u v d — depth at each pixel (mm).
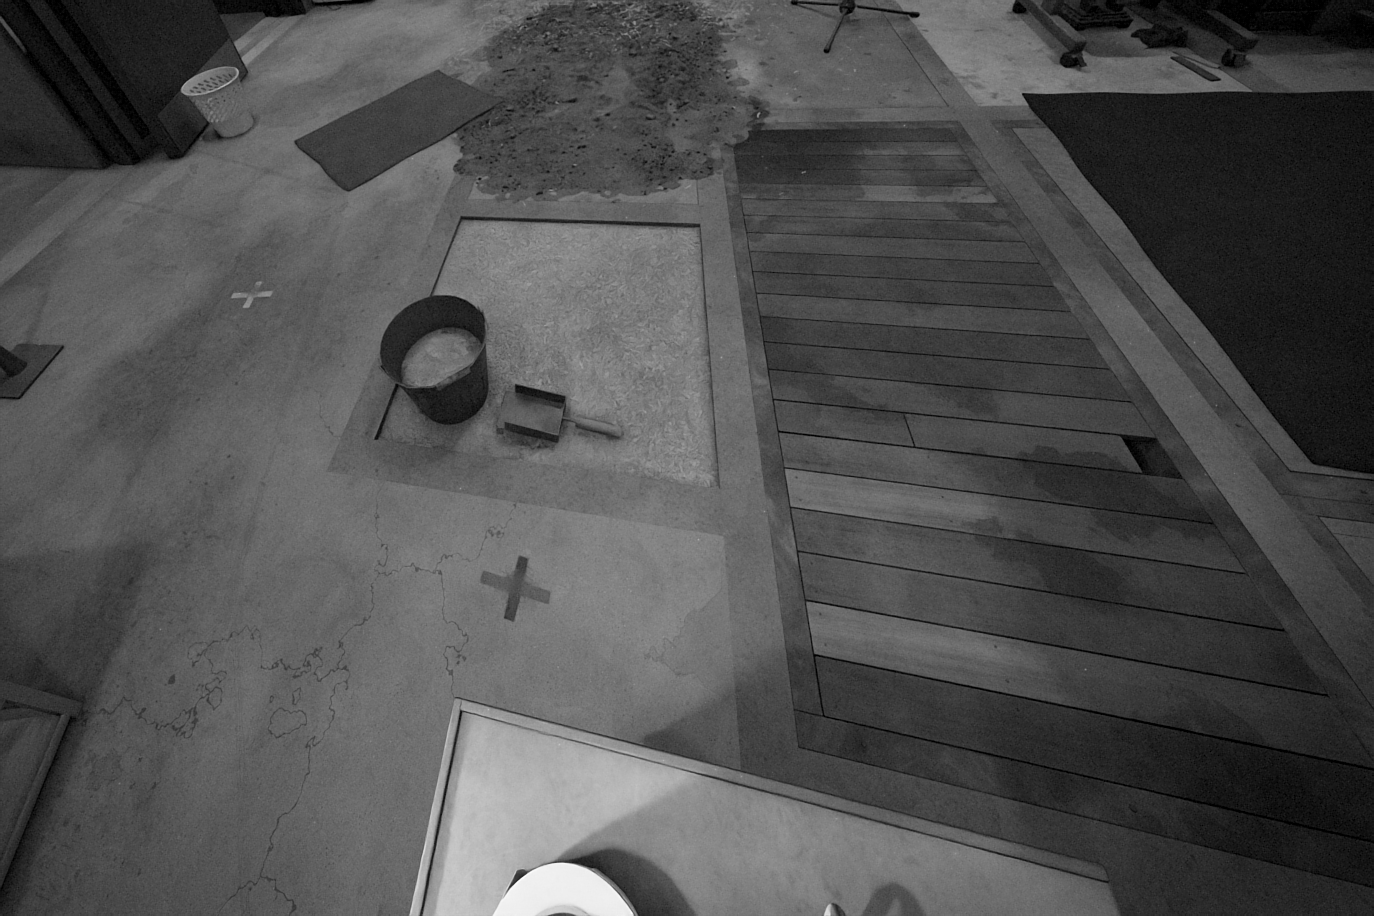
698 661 1096
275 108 3175
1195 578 1080
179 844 1010
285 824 1010
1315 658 977
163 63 2832
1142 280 1573
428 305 1610
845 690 1034
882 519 1230
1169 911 810
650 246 1973
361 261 2107
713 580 1191
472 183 2372
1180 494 1185
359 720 1104
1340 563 1066
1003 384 1412
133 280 2219
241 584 1322
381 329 1844
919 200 1924
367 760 1058
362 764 1055
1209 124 1986
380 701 1121
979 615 1086
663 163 2270
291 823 1010
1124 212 1751
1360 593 1031
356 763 1057
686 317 1726
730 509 1289
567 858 396
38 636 1302
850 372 1495
